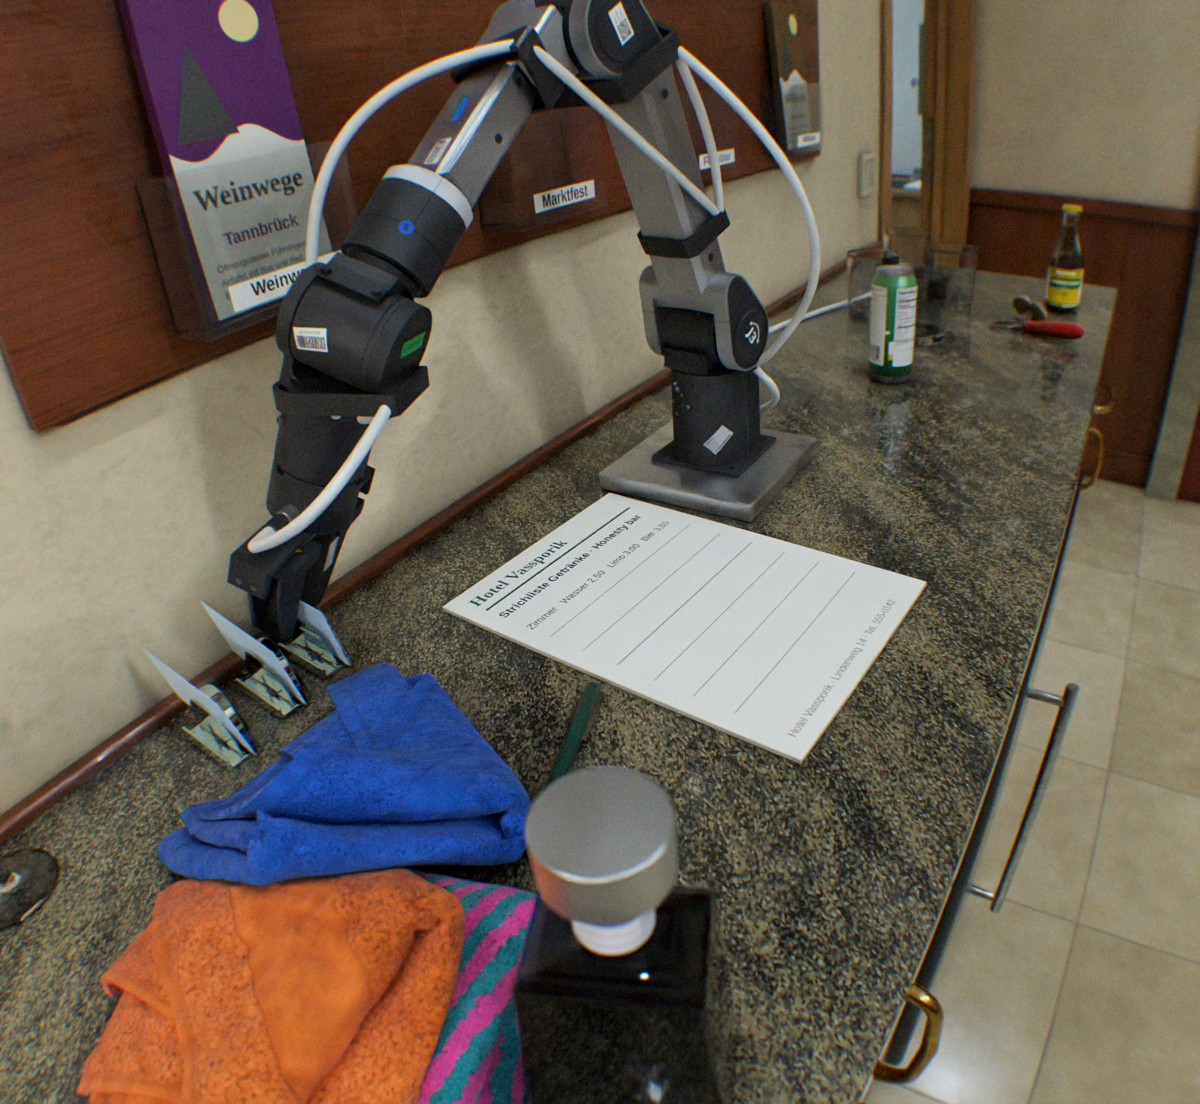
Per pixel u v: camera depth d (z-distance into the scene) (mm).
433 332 684
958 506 689
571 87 471
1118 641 1841
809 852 406
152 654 528
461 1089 279
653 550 663
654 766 469
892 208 3447
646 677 531
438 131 454
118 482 481
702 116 543
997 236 2366
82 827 450
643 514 715
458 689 542
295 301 421
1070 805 1453
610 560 656
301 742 470
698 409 719
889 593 584
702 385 706
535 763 479
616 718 506
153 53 397
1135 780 1478
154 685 534
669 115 554
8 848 435
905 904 372
